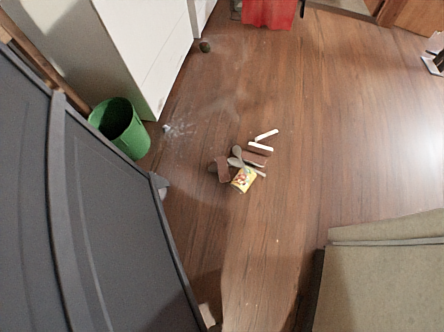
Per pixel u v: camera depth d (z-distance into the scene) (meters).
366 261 0.449
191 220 0.905
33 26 0.523
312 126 1.066
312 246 0.837
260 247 0.849
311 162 0.988
